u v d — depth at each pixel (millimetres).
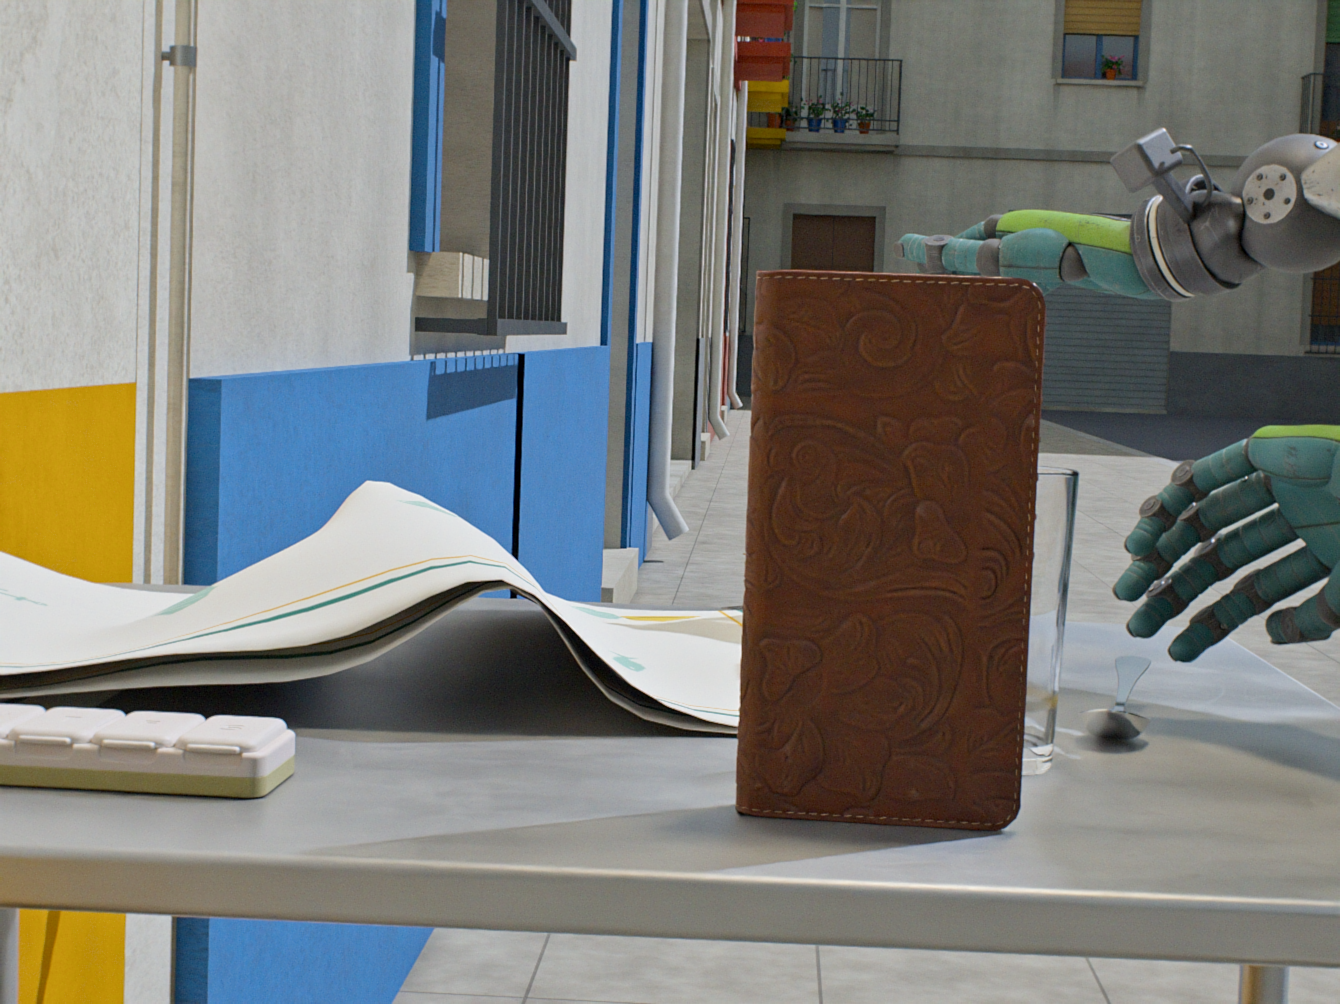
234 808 788
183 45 1844
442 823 776
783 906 717
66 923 1693
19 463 1544
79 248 1660
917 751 797
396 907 721
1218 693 1135
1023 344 784
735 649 1187
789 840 770
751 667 802
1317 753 976
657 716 970
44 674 1016
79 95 1645
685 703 1010
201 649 943
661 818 797
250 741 805
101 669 987
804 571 797
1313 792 889
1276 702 1113
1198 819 830
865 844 769
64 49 1606
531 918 720
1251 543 1022
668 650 1174
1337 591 973
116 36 1730
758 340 795
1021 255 1301
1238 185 1226
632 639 1200
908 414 789
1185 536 1027
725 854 746
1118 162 1184
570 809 807
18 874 724
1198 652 1037
